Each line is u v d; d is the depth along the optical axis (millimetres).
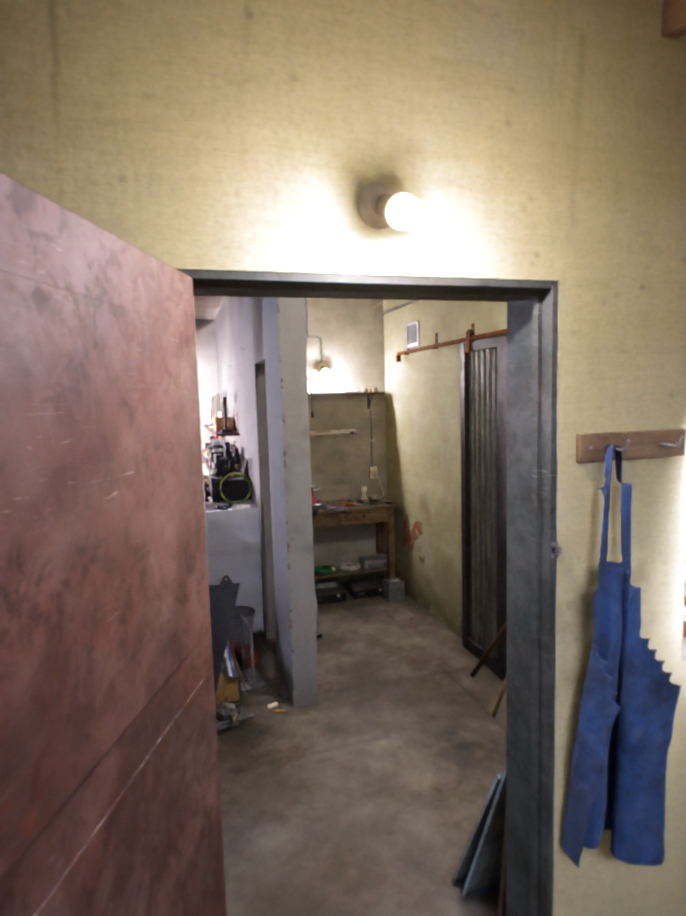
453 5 1256
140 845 872
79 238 743
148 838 899
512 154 1326
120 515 829
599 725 1420
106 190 1102
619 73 1382
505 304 3606
